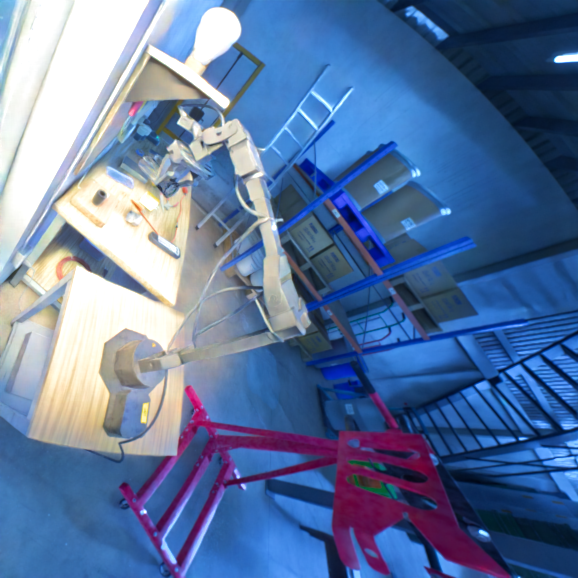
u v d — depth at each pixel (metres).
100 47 0.326
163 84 0.439
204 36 0.343
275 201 1.972
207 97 0.390
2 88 0.377
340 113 1.173
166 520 0.539
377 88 0.826
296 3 1.015
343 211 1.199
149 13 0.284
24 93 0.404
